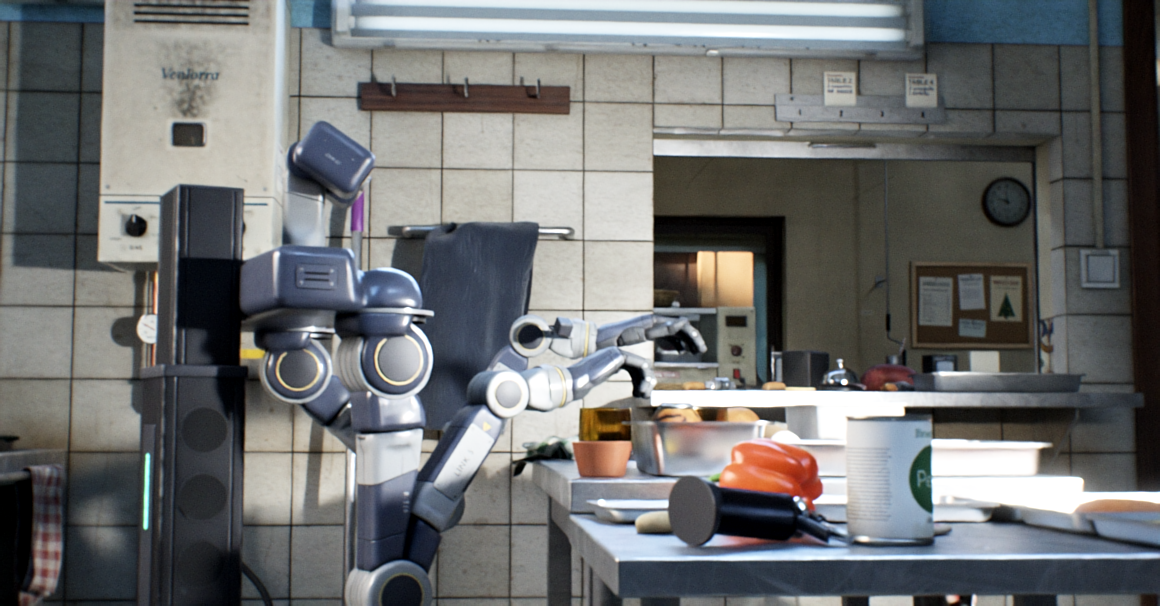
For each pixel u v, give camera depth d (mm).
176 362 1938
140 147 2847
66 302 3030
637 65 3169
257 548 3016
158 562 1896
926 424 1259
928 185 8878
